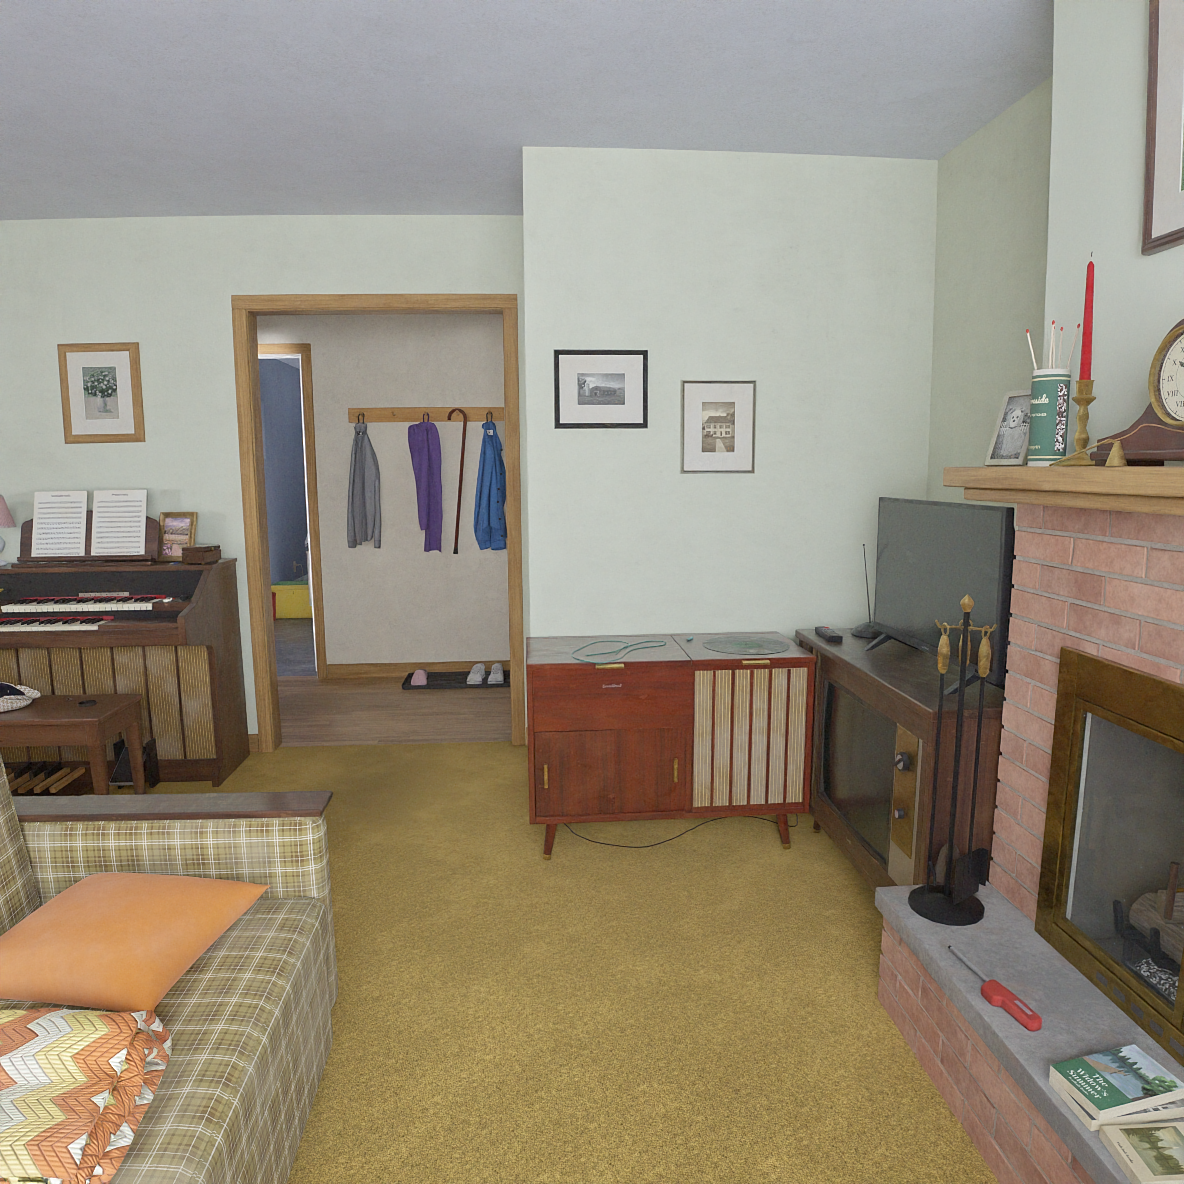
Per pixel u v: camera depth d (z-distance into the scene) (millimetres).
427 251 3605
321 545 5147
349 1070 1777
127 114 2467
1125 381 1532
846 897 2506
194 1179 1014
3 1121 941
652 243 2904
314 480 5071
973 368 2752
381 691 4933
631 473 3016
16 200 3201
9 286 3488
